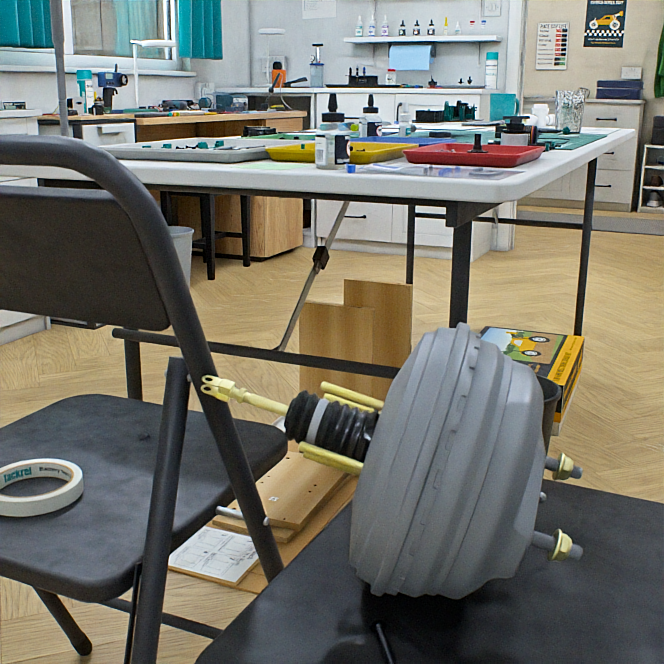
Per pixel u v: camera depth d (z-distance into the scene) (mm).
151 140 3805
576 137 1771
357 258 4302
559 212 6073
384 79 4581
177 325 630
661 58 6035
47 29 3188
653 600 634
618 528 743
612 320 3151
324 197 1125
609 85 6012
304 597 640
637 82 5928
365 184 915
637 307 3349
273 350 1201
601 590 648
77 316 682
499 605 630
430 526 541
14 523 754
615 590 648
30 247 646
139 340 1289
